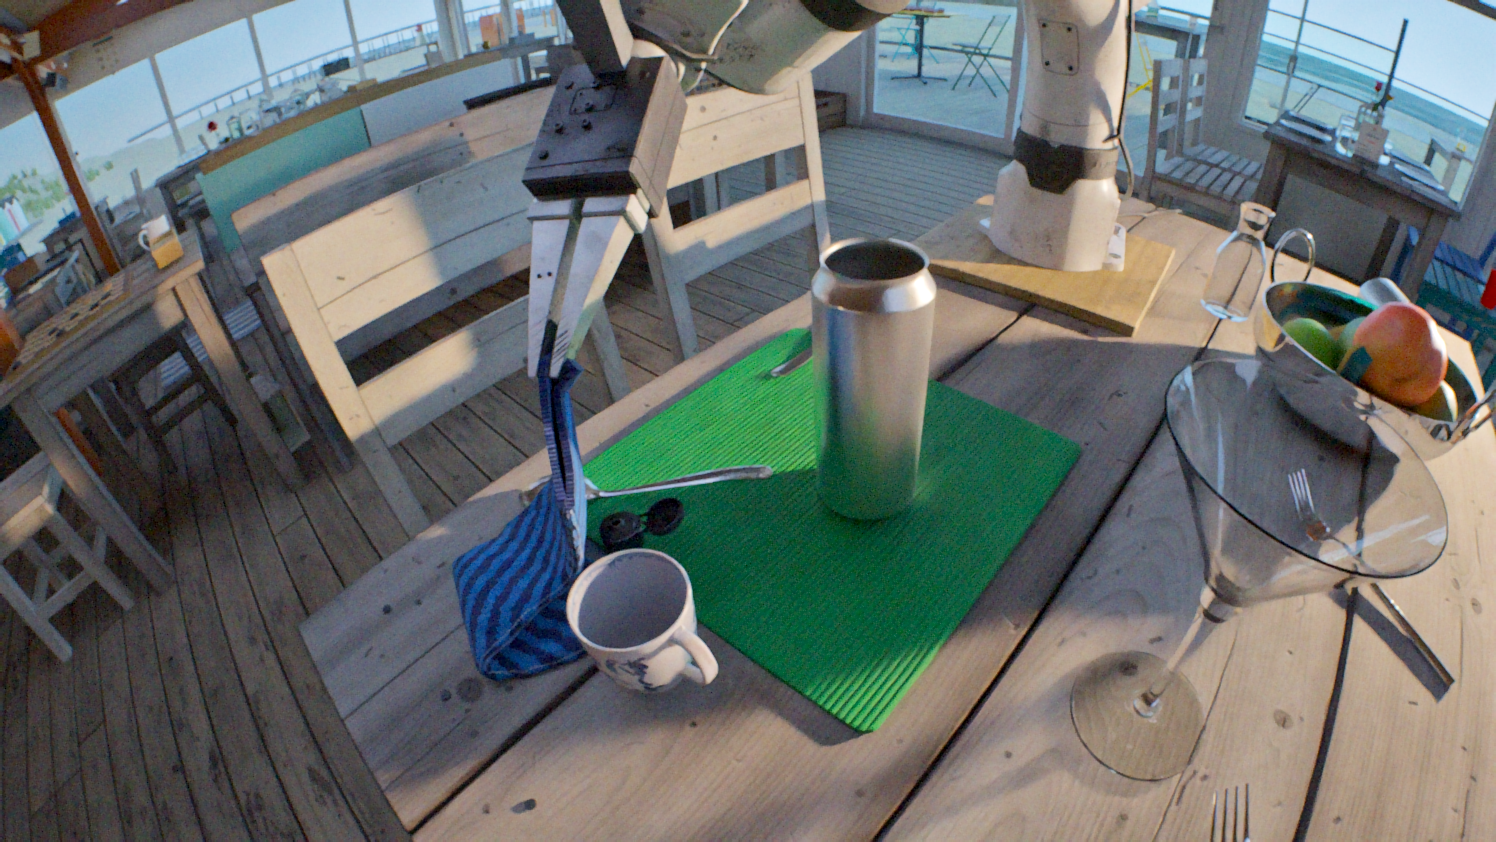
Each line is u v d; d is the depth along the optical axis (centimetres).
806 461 46.1
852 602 37.5
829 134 401.3
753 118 98.4
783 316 61.8
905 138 396.1
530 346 30.5
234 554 134.9
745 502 43.1
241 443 169.8
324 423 146.3
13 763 77.8
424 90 295.1
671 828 28.3
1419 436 41.2
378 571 38.6
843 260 34.8
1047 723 32.5
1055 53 52.9
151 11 237.0
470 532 41.4
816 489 44.1
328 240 56.6
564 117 30.7
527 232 77.0
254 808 89.3
